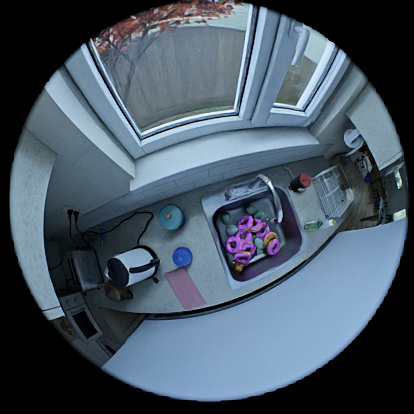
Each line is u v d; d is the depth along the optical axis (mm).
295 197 575
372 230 210
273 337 179
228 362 121
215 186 589
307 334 106
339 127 306
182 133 341
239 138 383
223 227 709
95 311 328
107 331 272
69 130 83
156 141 330
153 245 510
